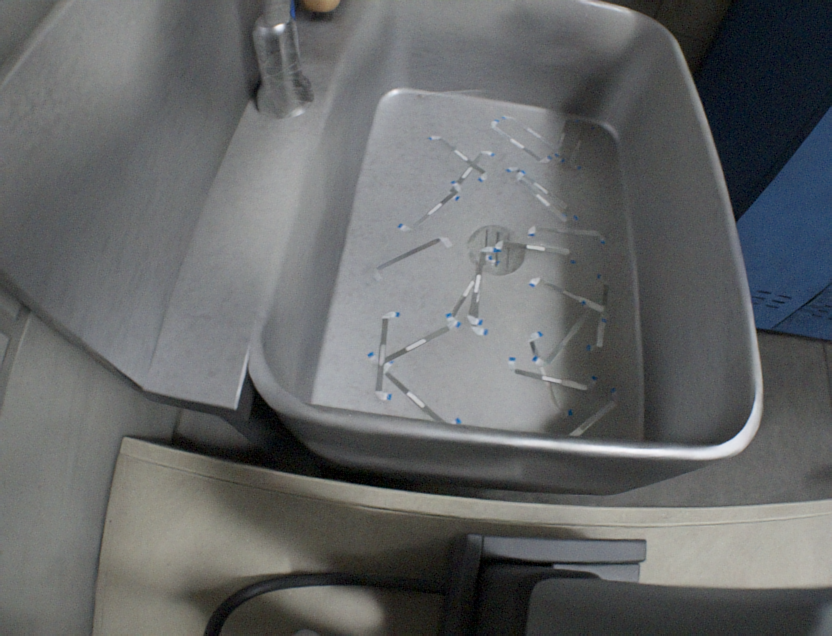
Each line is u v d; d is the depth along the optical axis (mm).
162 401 304
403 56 610
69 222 193
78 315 211
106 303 236
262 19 319
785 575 255
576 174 621
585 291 551
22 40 140
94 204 211
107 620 224
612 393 500
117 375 262
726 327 360
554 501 1134
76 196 195
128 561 243
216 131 340
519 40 567
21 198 156
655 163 528
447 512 272
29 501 184
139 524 253
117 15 186
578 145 642
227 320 310
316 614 242
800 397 1273
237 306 315
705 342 391
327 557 257
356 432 292
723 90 932
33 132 154
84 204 203
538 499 1135
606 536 269
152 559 245
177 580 242
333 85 403
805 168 714
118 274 244
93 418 247
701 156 419
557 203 598
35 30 142
